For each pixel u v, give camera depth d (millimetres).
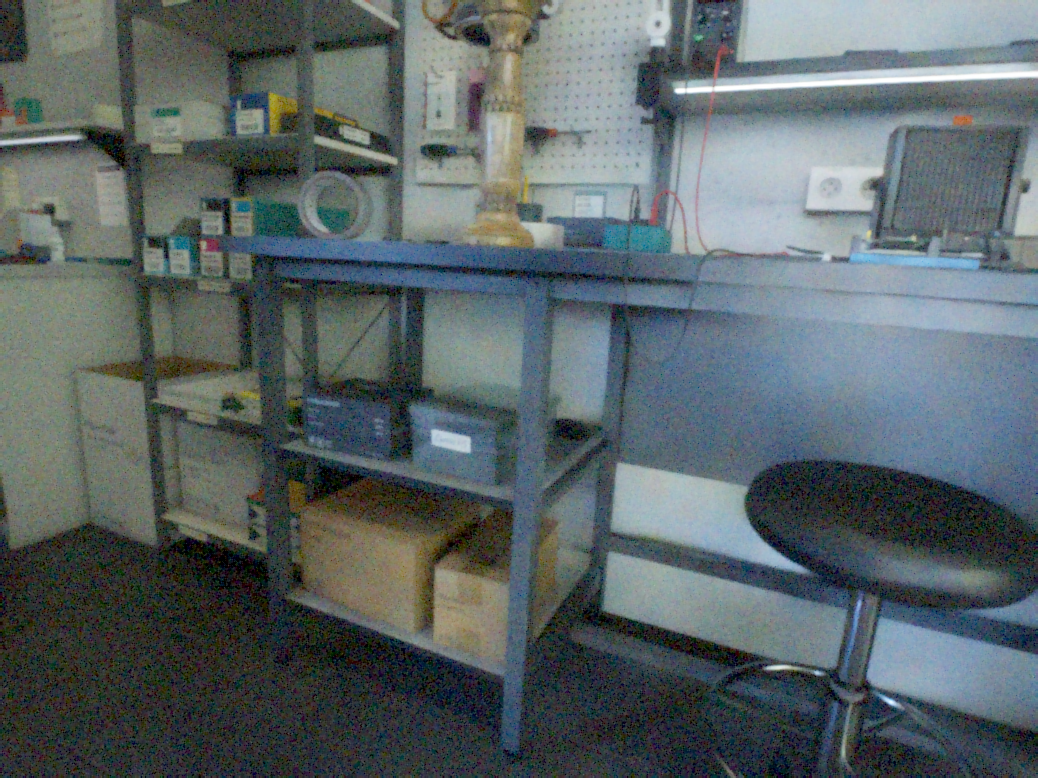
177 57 1841
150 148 1450
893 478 802
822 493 735
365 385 1251
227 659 1300
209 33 1559
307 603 1232
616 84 1300
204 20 1467
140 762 1026
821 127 1173
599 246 1173
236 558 1722
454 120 1473
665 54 1267
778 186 1223
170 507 1755
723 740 1148
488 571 1088
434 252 876
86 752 1038
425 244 880
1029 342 1068
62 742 1055
